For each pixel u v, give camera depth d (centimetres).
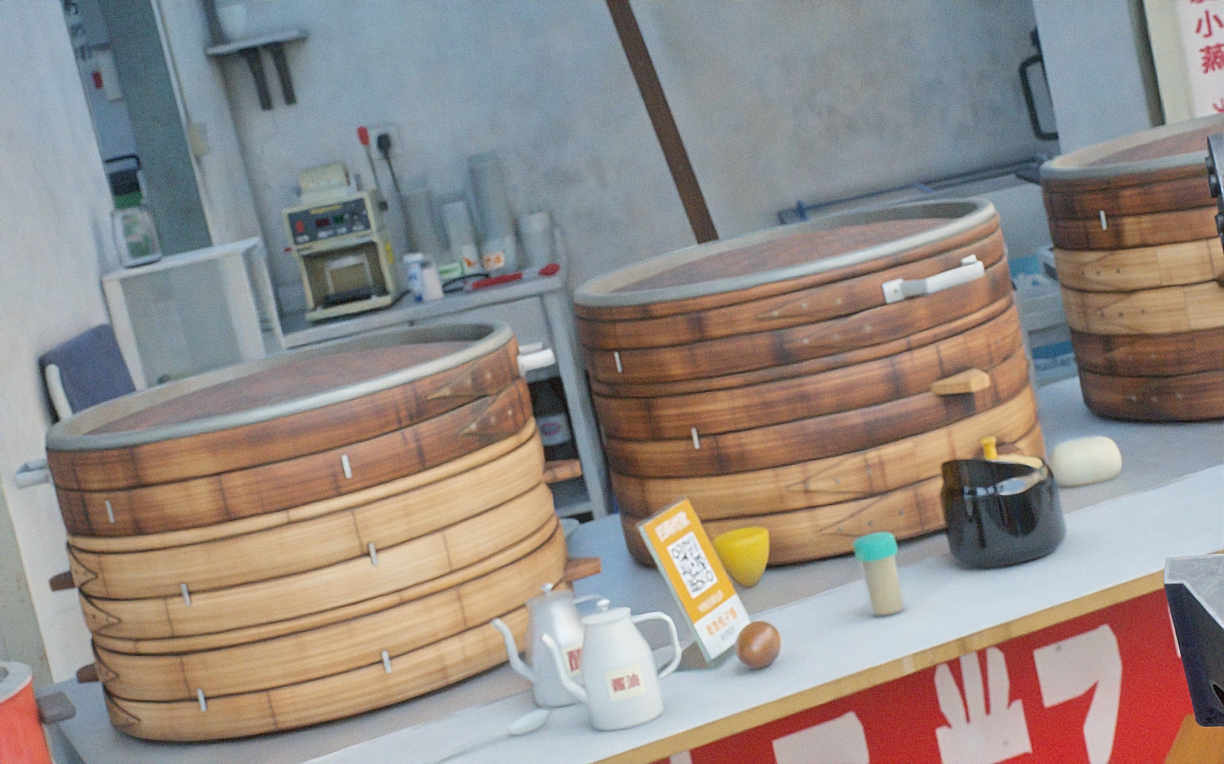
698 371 258.0
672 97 677.3
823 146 680.0
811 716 246.2
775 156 680.1
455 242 669.8
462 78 675.6
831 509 256.9
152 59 599.2
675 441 262.1
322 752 227.6
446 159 678.7
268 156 677.8
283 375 253.1
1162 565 229.2
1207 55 424.4
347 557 234.1
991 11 675.5
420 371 237.8
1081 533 248.2
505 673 241.7
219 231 620.2
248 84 674.9
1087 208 291.6
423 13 672.9
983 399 262.9
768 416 256.1
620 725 213.4
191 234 605.4
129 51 598.8
